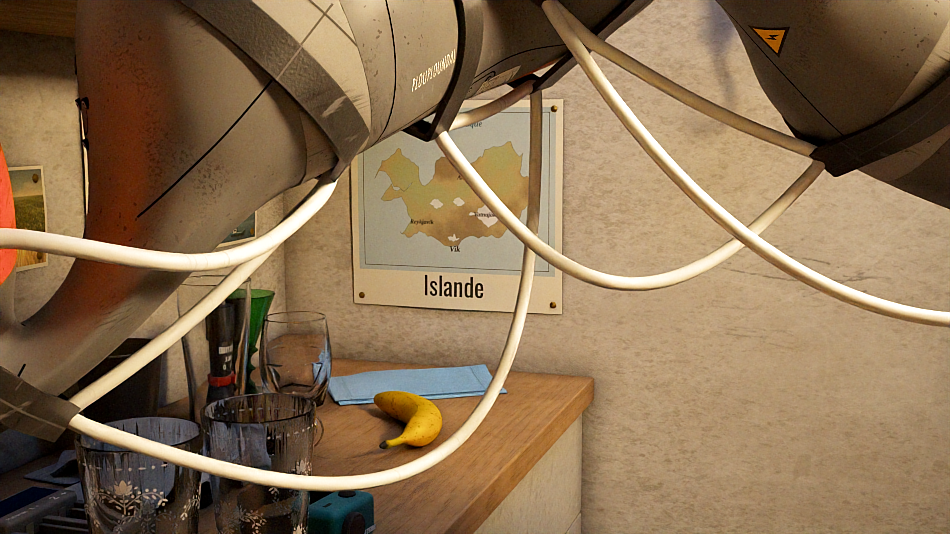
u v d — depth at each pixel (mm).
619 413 1402
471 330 1455
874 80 517
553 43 567
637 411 1394
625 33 1338
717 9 1299
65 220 1097
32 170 1045
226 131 421
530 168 615
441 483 988
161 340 473
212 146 421
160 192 426
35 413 418
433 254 1455
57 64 1077
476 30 502
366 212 1479
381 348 1502
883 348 1286
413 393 1296
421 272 1463
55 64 1074
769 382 1335
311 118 436
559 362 1420
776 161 1299
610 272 1383
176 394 1295
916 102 514
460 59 505
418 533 867
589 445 1421
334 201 1497
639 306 1376
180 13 409
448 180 1434
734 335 1341
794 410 1329
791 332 1318
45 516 837
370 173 1470
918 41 506
